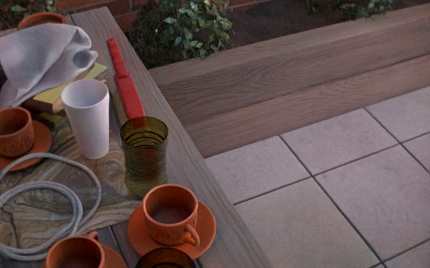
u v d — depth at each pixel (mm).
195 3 1795
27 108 1055
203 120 1975
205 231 837
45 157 974
